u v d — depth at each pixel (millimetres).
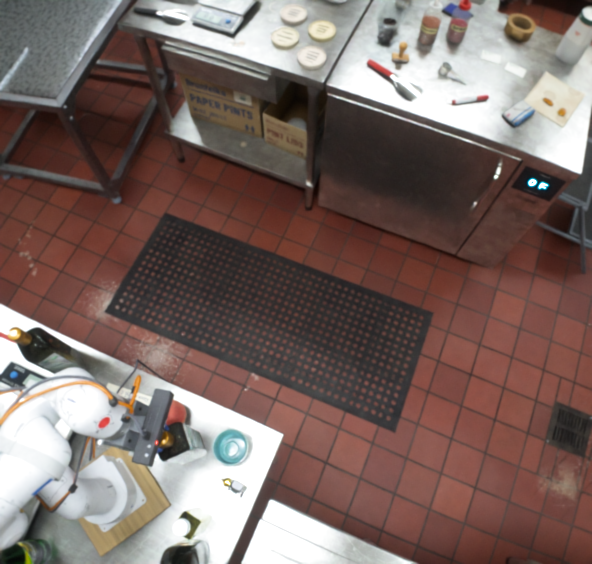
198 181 2562
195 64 1816
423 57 1682
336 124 1793
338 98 1673
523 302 2317
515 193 1734
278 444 1186
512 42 1729
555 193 1646
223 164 2605
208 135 2366
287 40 1687
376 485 2004
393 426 2088
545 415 2115
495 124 1571
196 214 2487
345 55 1680
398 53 1664
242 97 2137
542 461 2040
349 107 1689
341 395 2135
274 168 2297
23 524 702
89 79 2840
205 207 2503
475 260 2230
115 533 1092
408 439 2073
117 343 2223
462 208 1927
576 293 2338
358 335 2241
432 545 1917
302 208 2506
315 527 1117
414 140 1702
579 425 2096
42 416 712
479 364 2201
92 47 1900
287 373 2170
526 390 2157
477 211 1905
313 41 1705
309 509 1966
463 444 2068
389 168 1892
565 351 2227
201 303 2294
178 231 2447
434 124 1592
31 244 2413
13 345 1274
